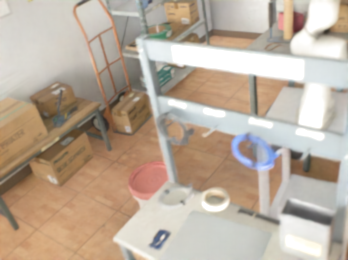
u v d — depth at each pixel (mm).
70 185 2975
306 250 1153
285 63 974
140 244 1338
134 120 3389
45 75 3097
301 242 1145
